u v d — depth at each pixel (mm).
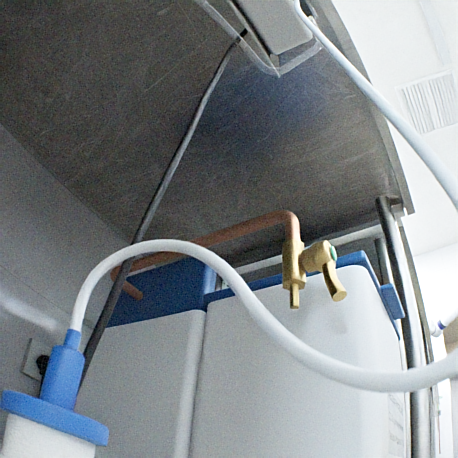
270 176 816
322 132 715
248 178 826
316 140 731
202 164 805
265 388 365
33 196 802
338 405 311
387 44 2380
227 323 449
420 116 2806
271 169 801
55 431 121
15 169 768
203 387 406
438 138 2963
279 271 1086
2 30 543
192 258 581
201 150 776
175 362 453
